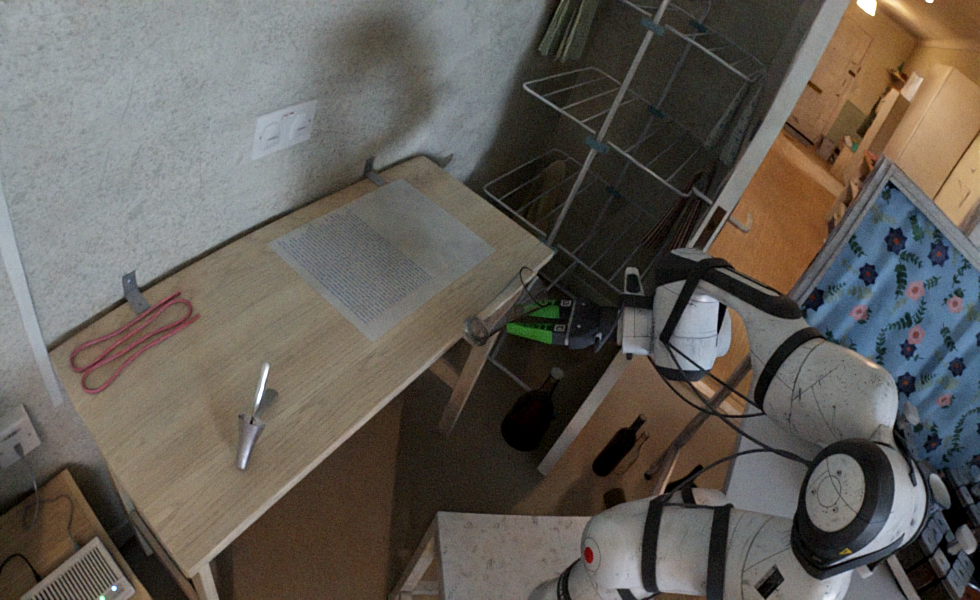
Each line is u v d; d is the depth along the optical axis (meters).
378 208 1.235
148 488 0.641
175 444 0.704
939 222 1.115
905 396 1.387
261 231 1.054
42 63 0.465
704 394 2.440
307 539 1.411
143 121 0.671
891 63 6.245
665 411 2.277
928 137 3.095
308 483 1.526
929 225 1.180
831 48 6.730
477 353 1.574
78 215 0.644
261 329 0.901
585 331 0.899
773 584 0.497
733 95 1.846
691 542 0.612
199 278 0.918
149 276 0.864
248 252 1.004
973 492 1.145
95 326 0.758
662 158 2.102
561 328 0.914
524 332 0.937
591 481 1.902
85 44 0.503
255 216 1.050
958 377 1.251
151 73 0.632
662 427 2.207
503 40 1.468
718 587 0.560
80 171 0.607
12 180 0.506
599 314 0.936
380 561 1.451
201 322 0.860
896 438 0.511
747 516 0.589
